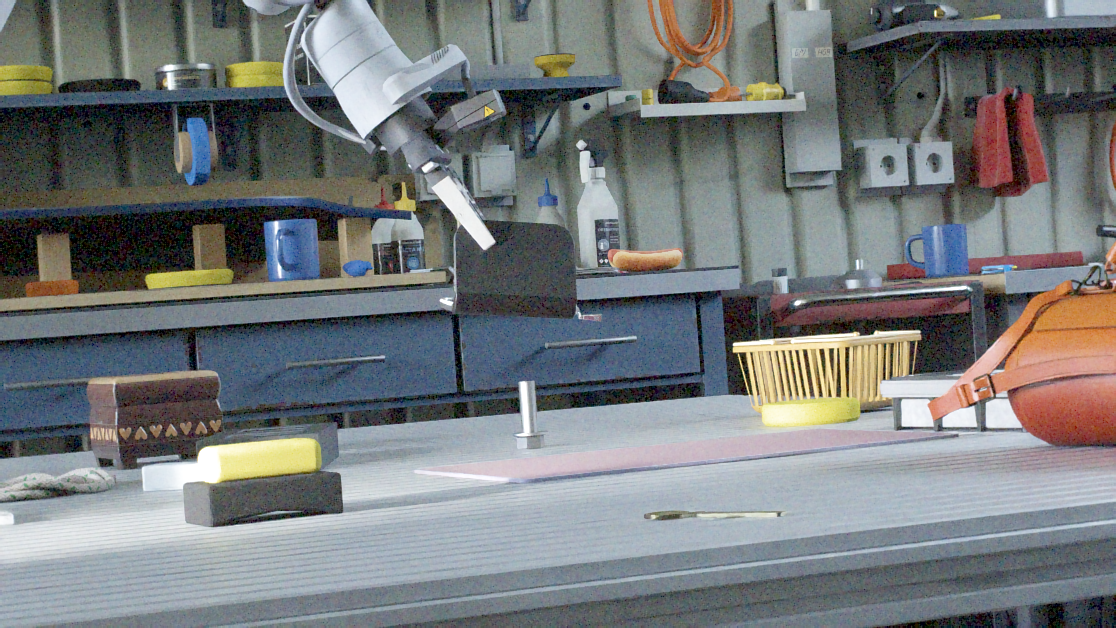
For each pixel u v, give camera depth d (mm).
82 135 3922
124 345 3361
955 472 1621
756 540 1268
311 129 4070
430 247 4116
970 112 4525
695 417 2615
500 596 1206
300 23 2016
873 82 4460
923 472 1649
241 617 1158
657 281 3638
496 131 4161
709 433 2289
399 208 3929
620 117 4283
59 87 3759
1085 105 4619
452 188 2004
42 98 3660
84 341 3341
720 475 1742
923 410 2095
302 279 3520
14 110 3862
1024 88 4579
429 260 4114
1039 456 1708
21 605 1202
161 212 3713
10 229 3677
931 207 4498
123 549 1480
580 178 4241
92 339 3345
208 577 1274
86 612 1150
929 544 1303
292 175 4050
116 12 3960
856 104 4446
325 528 1528
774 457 1900
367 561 1299
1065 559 1349
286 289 3482
